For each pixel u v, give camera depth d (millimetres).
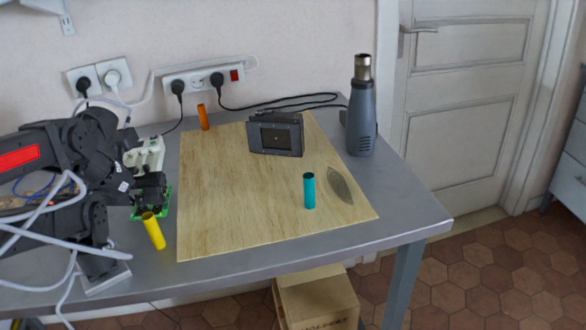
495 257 1537
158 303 1436
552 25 1227
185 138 902
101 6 801
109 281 517
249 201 677
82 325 1377
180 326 1374
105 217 507
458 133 1467
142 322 1403
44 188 751
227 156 815
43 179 797
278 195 686
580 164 1391
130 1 815
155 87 955
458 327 1272
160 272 546
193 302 1481
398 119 1341
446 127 1432
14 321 1233
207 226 627
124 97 947
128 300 518
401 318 822
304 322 954
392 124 1347
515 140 1581
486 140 1536
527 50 1307
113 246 550
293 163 773
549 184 1623
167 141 901
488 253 1563
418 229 586
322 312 961
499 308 1310
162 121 1016
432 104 1341
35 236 322
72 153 445
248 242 589
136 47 882
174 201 696
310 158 784
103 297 506
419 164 1509
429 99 1324
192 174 765
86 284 509
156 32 875
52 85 871
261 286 1519
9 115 876
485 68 1307
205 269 548
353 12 969
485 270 1484
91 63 872
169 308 1461
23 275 539
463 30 1198
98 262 503
